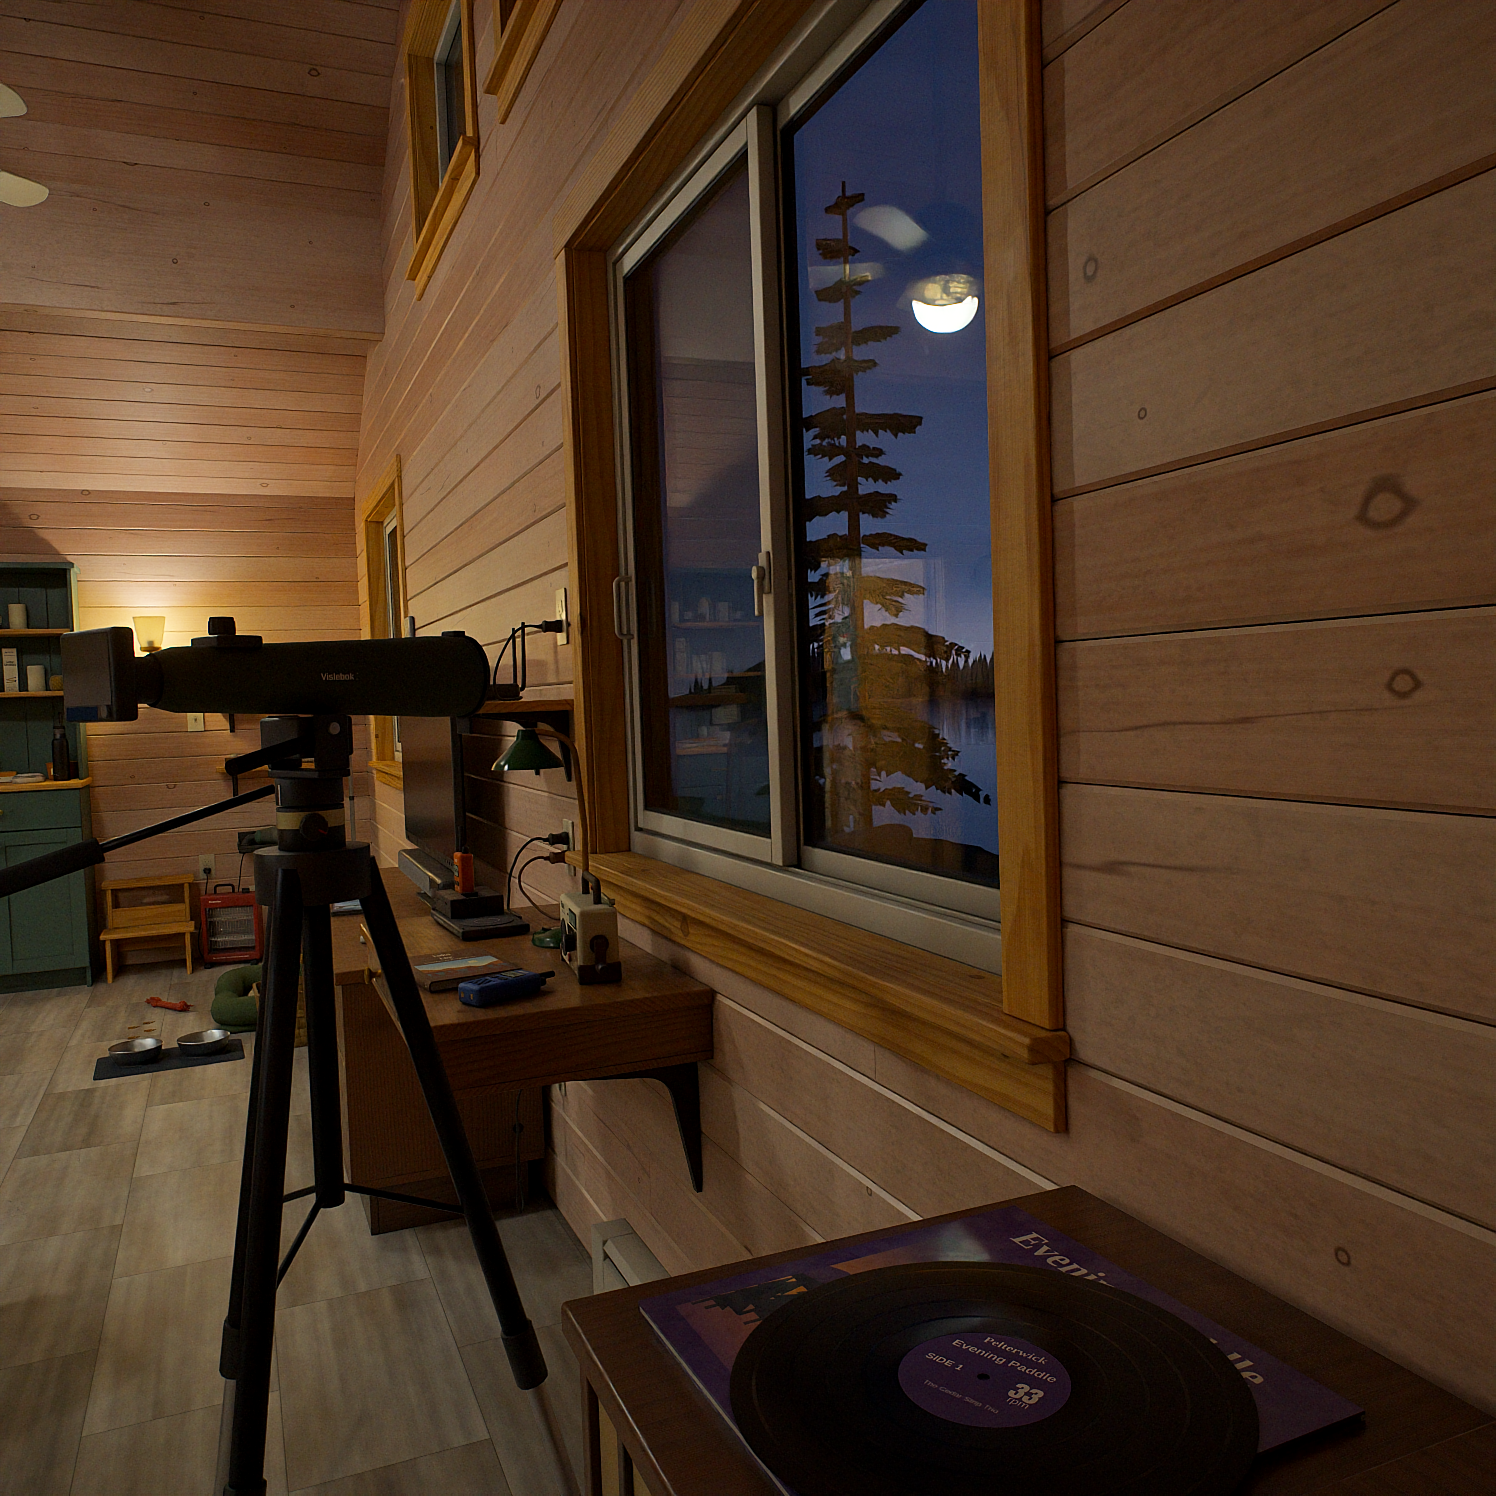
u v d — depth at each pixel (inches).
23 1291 99.95
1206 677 34.98
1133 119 36.56
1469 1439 24.18
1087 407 39.12
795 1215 63.67
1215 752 34.80
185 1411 81.92
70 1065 164.45
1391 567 29.30
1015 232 41.08
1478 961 27.76
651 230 84.29
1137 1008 38.37
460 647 52.10
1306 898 32.11
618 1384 29.48
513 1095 111.01
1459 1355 28.71
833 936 59.06
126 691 40.56
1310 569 31.47
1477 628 27.38
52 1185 122.41
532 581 109.49
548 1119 113.86
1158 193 35.77
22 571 216.77
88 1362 88.59
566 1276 99.13
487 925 90.69
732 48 64.20
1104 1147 40.19
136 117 165.72
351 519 242.39
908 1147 52.11
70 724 223.92
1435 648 28.35
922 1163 51.09
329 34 161.76
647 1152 86.32
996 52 41.55
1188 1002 36.30
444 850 129.38
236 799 47.20
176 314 177.51
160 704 43.06
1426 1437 26.38
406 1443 77.47
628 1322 32.39
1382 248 29.10
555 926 89.34
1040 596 40.91
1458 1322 28.69
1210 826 35.12
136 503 227.67
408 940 90.43
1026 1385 28.14
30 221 170.11
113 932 216.28
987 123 42.22
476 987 69.71
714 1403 28.31
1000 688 43.18
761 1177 67.22
